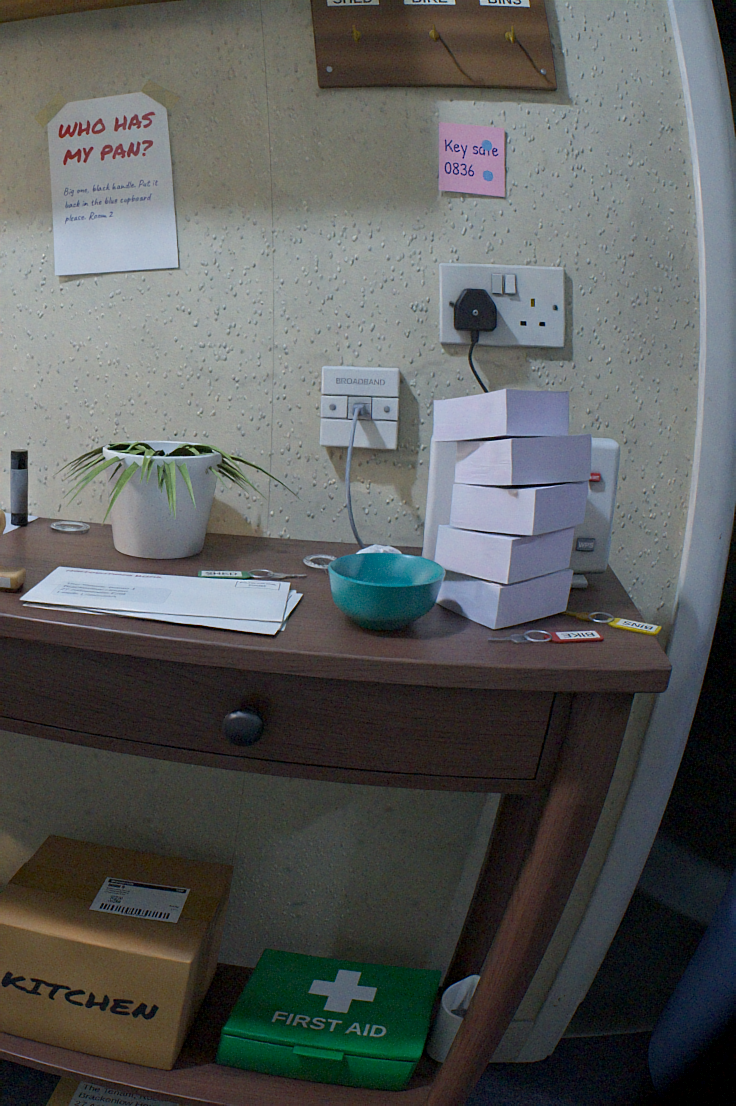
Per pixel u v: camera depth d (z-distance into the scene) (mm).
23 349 1091
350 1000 773
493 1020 554
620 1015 796
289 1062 722
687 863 1118
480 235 833
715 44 662
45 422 1085
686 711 722
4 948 841
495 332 827
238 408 975
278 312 946
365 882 925
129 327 1027
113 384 1041
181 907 850
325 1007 770
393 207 876
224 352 978
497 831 778
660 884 1091
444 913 873
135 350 1026
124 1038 787
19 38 1059
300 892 965
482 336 834
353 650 605
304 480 946
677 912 986
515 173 807
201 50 956
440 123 839
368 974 815
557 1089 697
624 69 727
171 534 879
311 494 943
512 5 771
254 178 944
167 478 851
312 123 907
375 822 919
